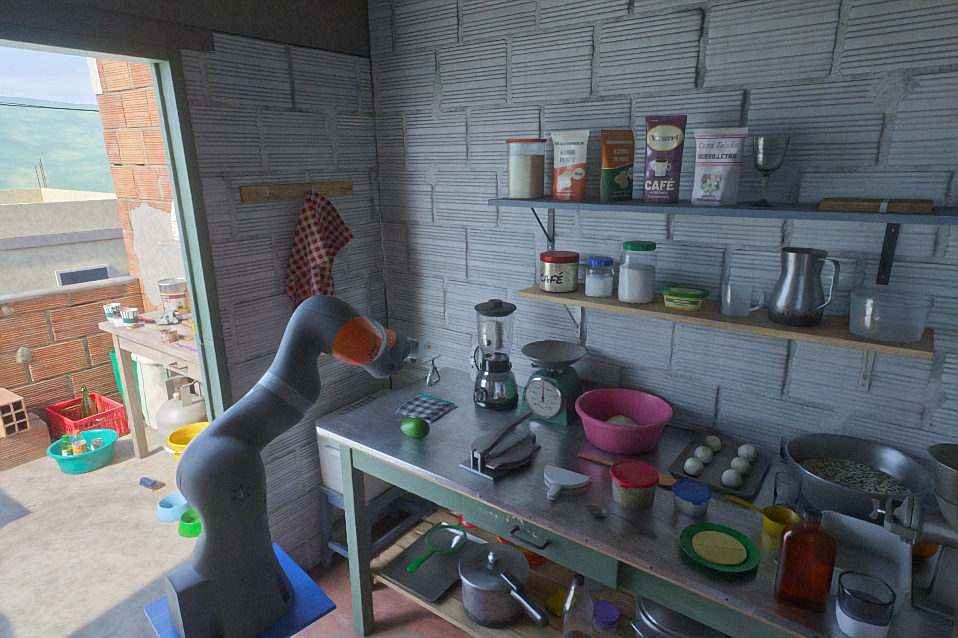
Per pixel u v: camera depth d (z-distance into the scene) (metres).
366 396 2.661
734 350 1.787
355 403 2.543
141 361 3.657
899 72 1.410
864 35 1.438
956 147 1.384
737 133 1.545
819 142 1.538
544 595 2.046
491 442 1.717
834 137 1.516
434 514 2.500
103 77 3.736
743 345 1.766
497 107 2.092
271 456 2.288
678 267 1.827
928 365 1.512
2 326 3.560
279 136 2.103
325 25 2.188
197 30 1.824
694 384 1.887
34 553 2.711
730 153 1.549
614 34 1.784
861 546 1.358
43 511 3.026
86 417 3.971
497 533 1.630
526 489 1.604
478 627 1.911
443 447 1.838
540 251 2.118
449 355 2.506
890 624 1.153
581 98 1.897
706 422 1.892
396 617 2.283
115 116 3.762
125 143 3.773
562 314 2.121
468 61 2.111
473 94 2.130
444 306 2.463
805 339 1.461
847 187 1.525
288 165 2.152
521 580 1.888
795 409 1.722
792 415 1.732
